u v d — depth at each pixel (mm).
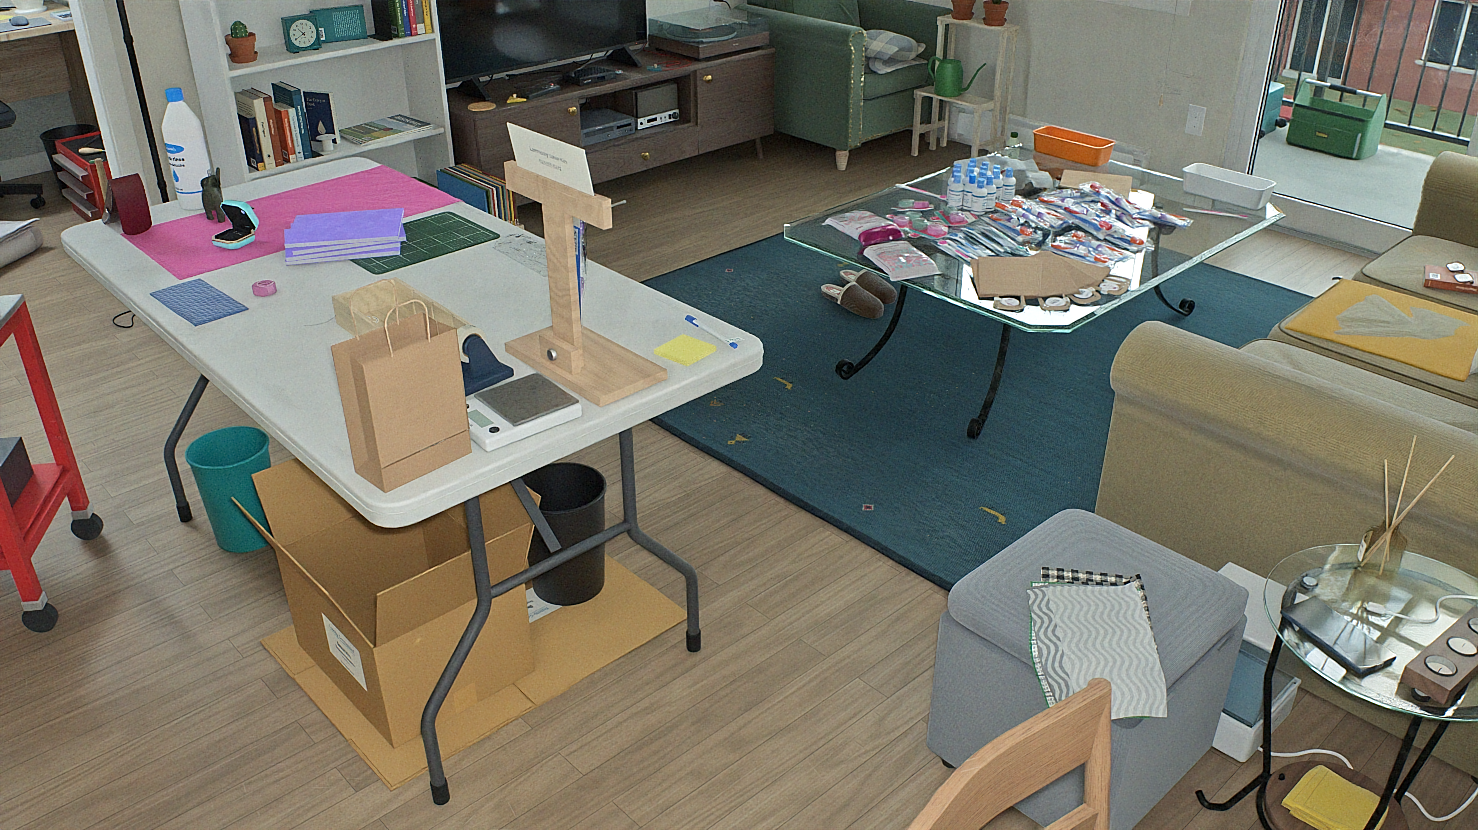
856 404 3389
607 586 2666
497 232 2555
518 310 2207
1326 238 4499
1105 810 1235
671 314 2187
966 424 3288
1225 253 4381
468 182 4127
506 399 1847
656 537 2847
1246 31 4420
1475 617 1673
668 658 2473
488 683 2344
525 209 4814
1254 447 2227
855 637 2527
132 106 3807
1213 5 4457
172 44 3822
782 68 5235
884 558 2769
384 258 2426
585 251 4417
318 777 2187
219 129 3875
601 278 2334
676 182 5089
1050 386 3475
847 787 2165
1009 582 2016
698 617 2457
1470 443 1988
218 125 3870
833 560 2763
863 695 2374
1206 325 3830
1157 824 2079
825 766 2210
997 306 2945
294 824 2090
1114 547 2097
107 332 3852
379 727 2256
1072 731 1167
